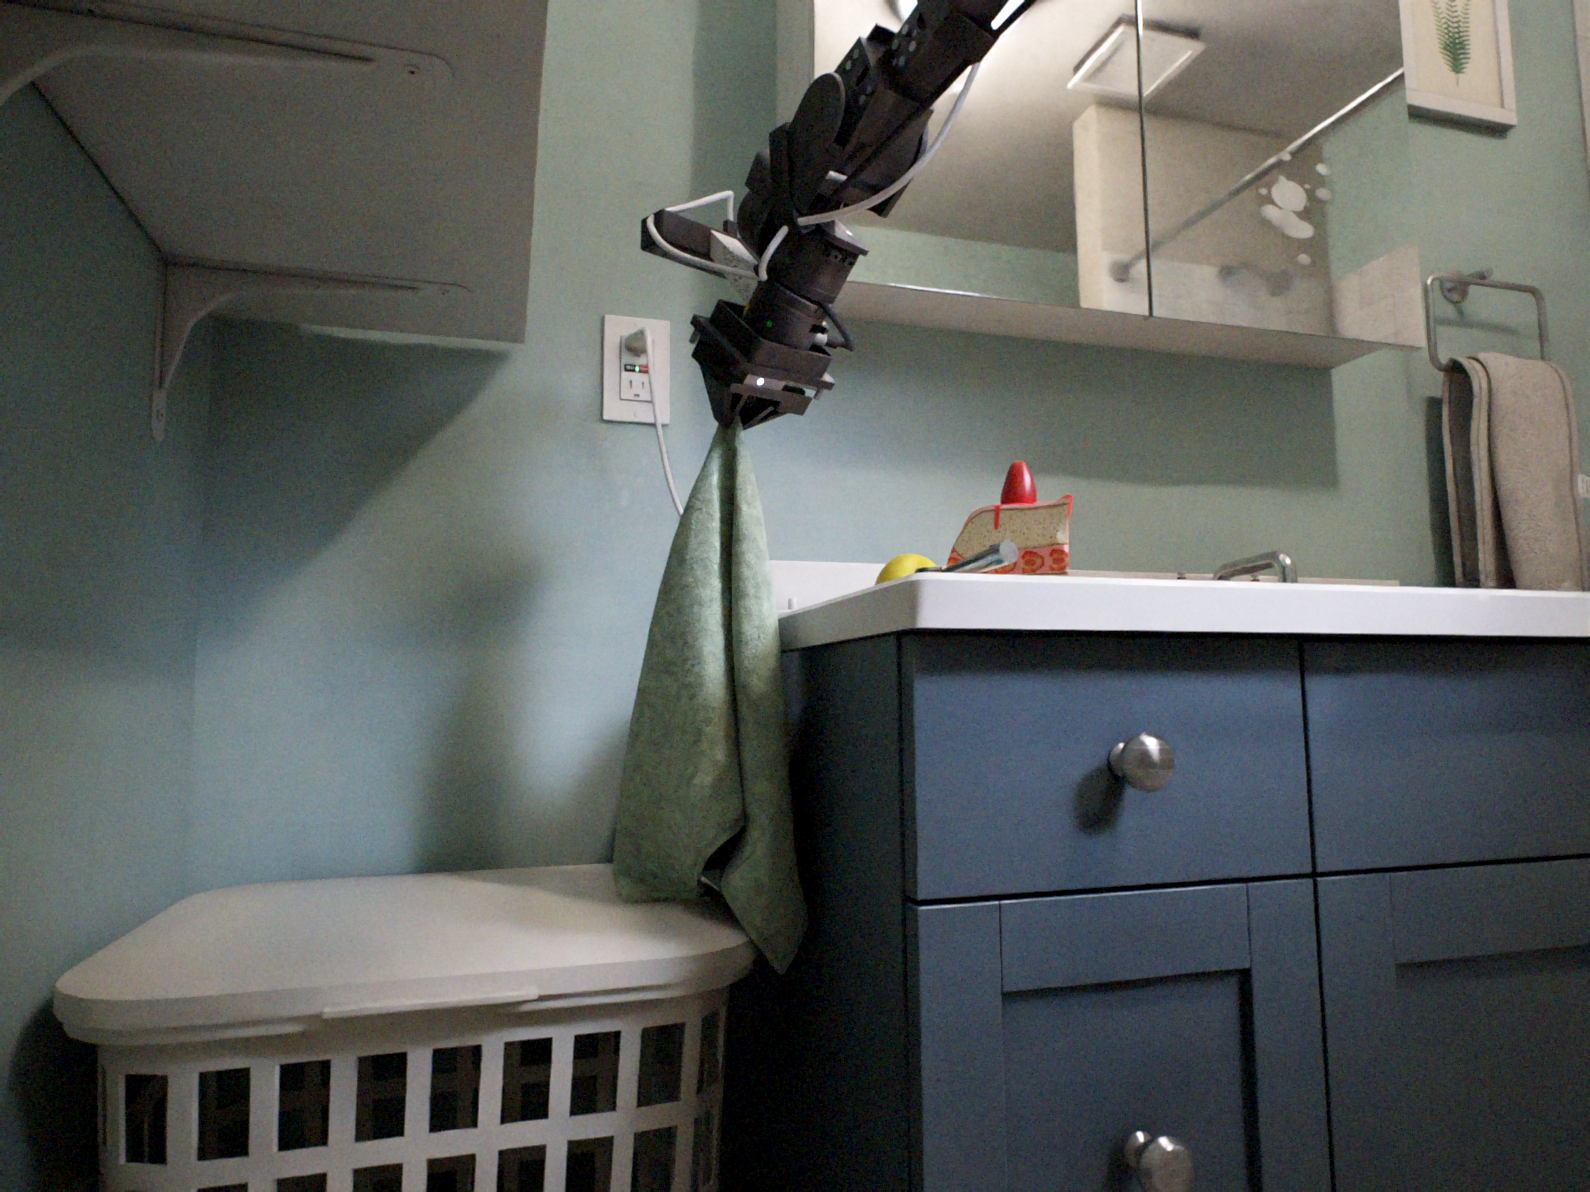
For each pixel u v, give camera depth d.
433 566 0.976
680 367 1.067
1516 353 1.415
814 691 0.727
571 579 1.012
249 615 0.926
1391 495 1.325
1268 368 1.288
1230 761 0.610
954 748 0.560
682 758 0.724
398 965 0.600
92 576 0.678
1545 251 1.452
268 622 0.930
